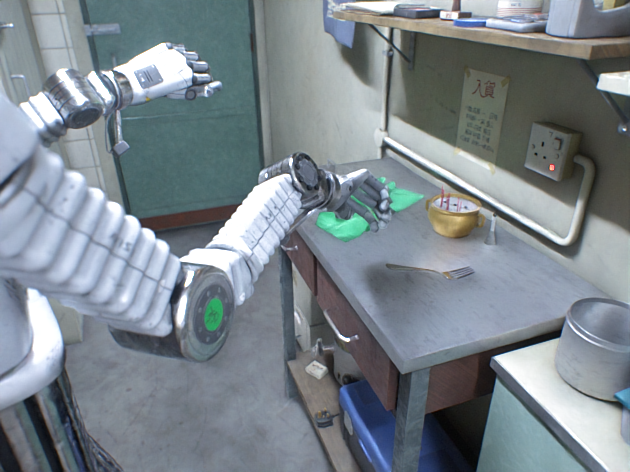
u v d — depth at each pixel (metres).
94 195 0.335
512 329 0.779
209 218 3.053
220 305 0.469
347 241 1.044
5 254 0.282
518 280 0.903
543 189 0.965
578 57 0.605
